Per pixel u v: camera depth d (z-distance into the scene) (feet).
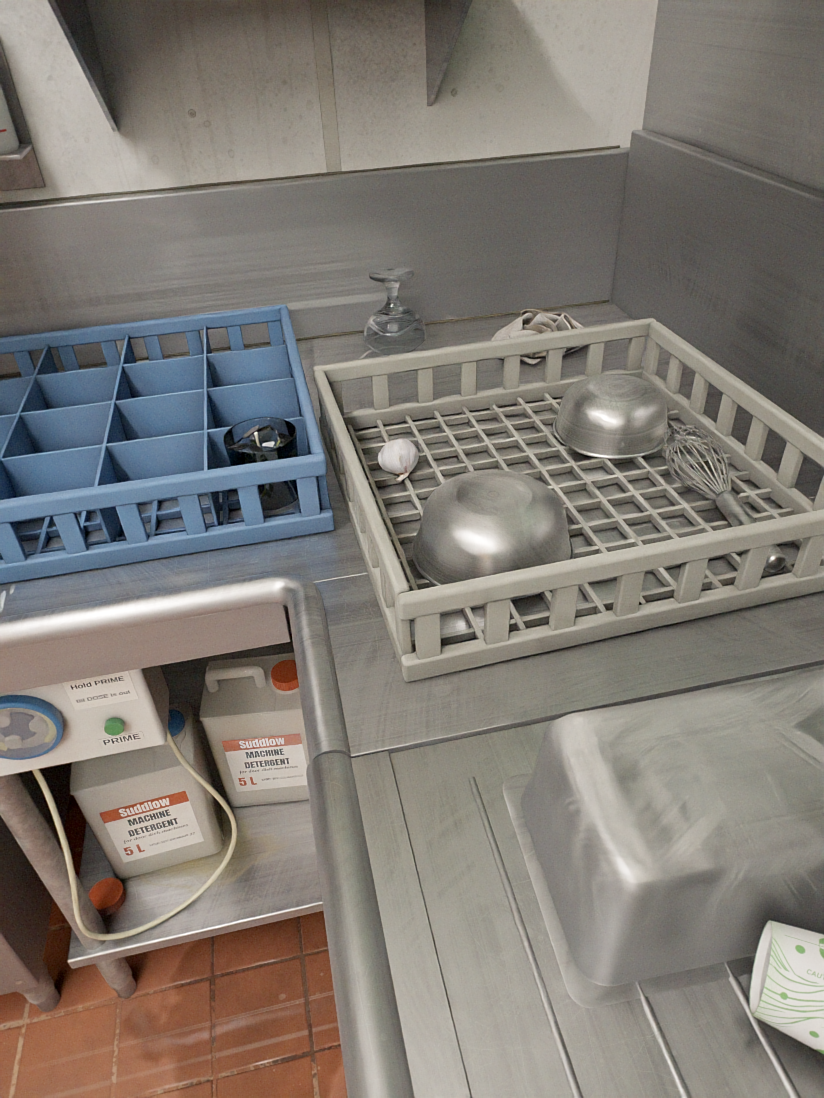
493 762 2.056
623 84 4.110
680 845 1.489
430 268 4.374
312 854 4.295
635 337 3.638
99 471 2.812
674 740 1.687
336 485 3.187
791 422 2.787
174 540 2.796
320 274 4.262
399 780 2.023
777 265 3.181
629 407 3.137
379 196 4.087
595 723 1.734
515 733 2.129
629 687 2.245
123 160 3.823
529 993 1.594
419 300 4.471
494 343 3.475
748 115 3.377
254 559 2.810
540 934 1.689
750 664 2.296
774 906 1.559
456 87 3.948
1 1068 4.060
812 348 3.058
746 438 3.347
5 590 2.729
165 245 4.004
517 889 1.773
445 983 1.617
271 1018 4.196
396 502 3.055
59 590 2.716
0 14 3.394
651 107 4.135
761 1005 1.408
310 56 3.734
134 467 3.053
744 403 3.019
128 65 3.601
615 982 1.597
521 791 1.977
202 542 2.825
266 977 4.367
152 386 3.665
